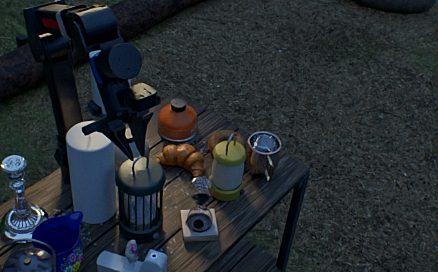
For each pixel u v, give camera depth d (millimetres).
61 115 1341
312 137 2647
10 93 2592
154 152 1589
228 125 1697
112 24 1062
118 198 1323
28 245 1329
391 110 2844
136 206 1274
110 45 1037
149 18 3101
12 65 2587
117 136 1085
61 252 1302
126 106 1086
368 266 2137
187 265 1323
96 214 1367
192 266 1322
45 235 1260
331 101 2859
